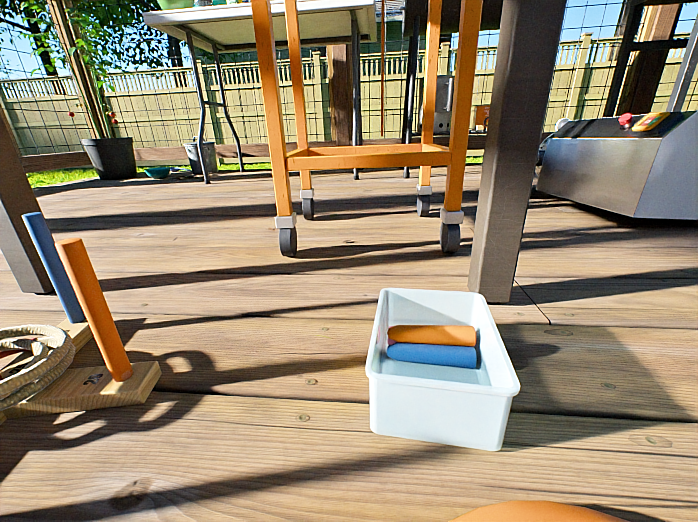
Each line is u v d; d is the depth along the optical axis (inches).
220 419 11.71
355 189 53.79
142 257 27.69
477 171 67.86
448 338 13.40
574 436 10.53
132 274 24.36
